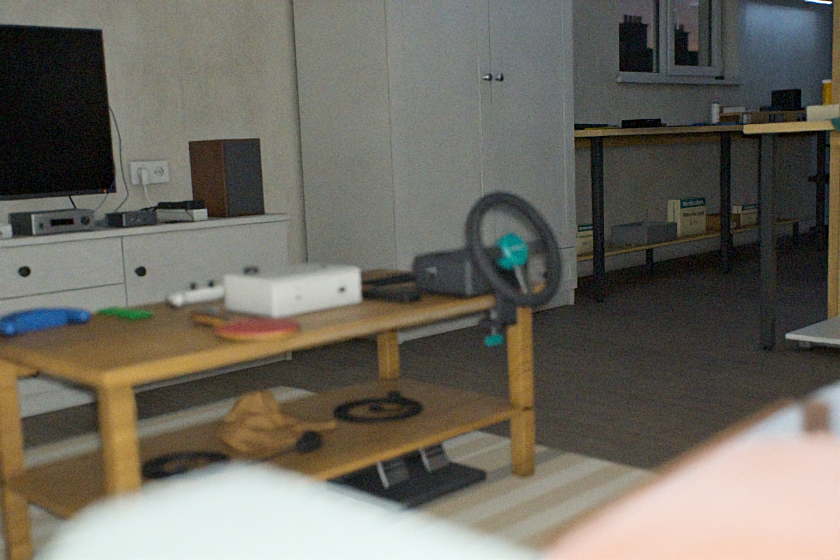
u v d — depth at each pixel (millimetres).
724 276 5467
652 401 2932
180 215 3511
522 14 4313
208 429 2183
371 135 3912
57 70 3328
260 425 2115
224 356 1627
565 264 4650
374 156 3915
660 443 2527
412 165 3914
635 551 522
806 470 612
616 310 4521
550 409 2889
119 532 465
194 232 3394
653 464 2367
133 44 3682
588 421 2750
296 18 4154
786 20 7228
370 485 2198
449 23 4004
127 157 3695
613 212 5895
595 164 4674
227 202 3576
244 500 491
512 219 4361
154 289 3303
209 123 3928
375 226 3962
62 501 1763
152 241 3286
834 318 3786
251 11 4030
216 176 3591
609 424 2713
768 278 3525
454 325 4201
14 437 1903
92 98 3420
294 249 4262
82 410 3112
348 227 4082
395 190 3855
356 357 3729
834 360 3365
